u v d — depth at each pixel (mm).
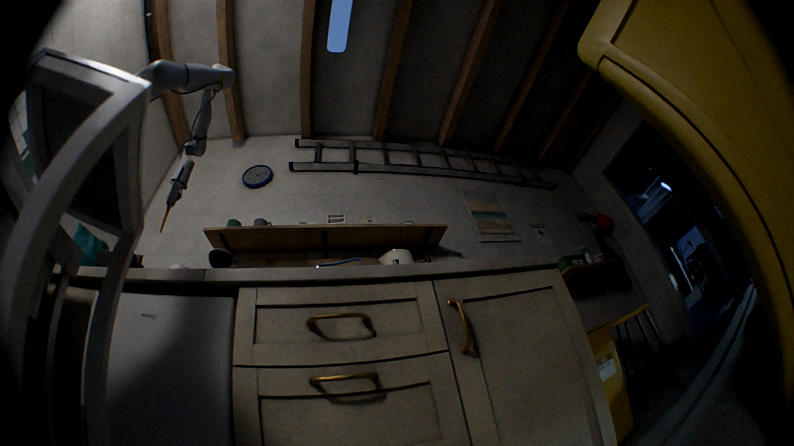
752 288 752
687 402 506
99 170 211
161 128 1183
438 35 1435
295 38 1261
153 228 1095
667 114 328
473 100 1939
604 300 1580
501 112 2067
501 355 582
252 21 1052
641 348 1374
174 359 386
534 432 466
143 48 669
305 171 1659
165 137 1262
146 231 1066
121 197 247
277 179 1559
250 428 355
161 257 1021
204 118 710
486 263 719
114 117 128
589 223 2045
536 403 514
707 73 184
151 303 432
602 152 2172
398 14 1198
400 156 1991
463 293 660
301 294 559
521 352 596
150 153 1111
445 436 435
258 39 1177
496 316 647
